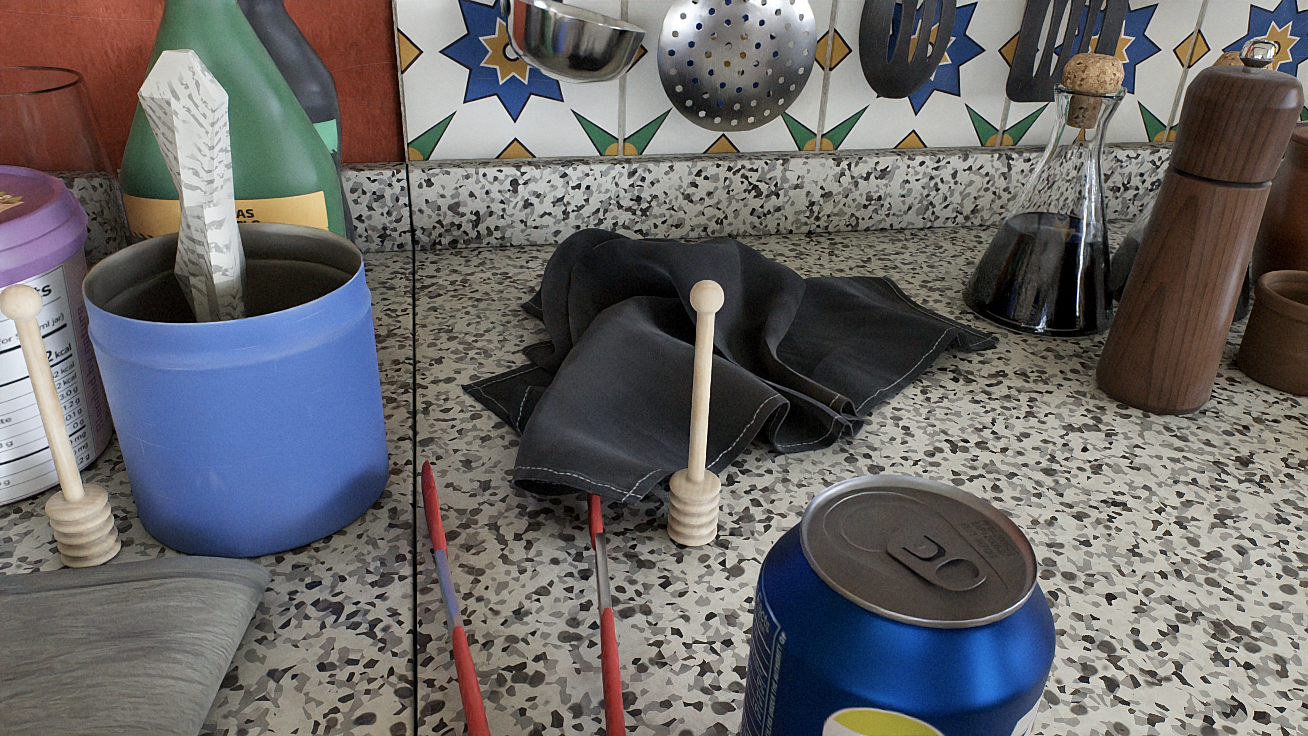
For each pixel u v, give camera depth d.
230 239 0.382
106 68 0.579
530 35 0.545
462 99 0.623
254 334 0.331
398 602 0.353
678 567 0.376
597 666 0.329
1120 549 0.396
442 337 0.541
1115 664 0.339
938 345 0.525
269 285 0.422
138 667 0.294
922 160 0.701
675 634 0.344
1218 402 0.508
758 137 0.679
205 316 0.391
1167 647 0.347
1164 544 0.400
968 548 0.203
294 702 0.310
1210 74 0.437
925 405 0.494
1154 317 0.478
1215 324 0.471
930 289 0.627
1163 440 0.473
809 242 0.694
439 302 0.581
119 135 0.597
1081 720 0.316
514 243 0.664
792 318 0.512
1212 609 0.366
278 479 0.359
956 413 0.488
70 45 0.569
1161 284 0.472
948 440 0.465
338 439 0.370
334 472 0.374
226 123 0.362
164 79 0.351
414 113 0.621
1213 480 0.443
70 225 0.381
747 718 0.221
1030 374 0.528
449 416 0.467
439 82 0.615
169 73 0.350
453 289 0.599
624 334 0.458
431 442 0.447
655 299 0.503
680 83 0.610
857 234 0.712
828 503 0.215
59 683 0.286
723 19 0.592
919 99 0.692
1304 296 0.541
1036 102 0.713
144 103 0.355
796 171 0.684
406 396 0.482
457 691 0.317
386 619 0.345
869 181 0.700
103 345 0.339
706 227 0.690
